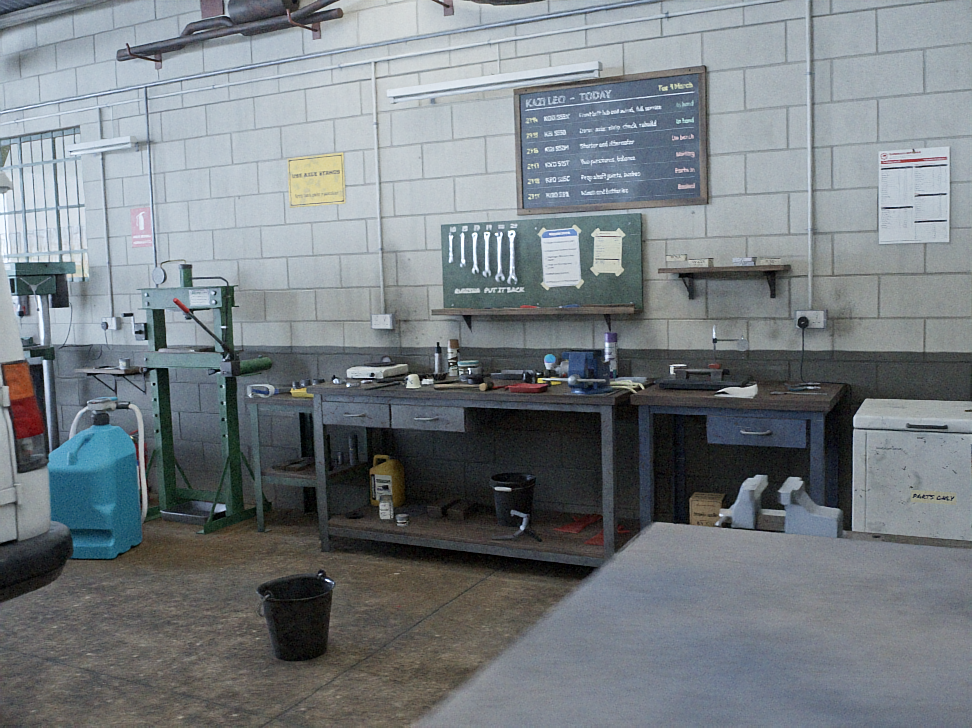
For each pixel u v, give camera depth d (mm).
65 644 3810
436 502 5134
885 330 4267
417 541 4751
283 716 3138
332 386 4895
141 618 4094
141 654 3693
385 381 4953
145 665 3585
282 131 5698
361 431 5656
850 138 4250
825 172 4315
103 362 6620
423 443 5464
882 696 352
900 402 4094
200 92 5963
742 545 551
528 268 5007
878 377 4304
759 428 3986
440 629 3877
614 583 493
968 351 4117
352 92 5441
